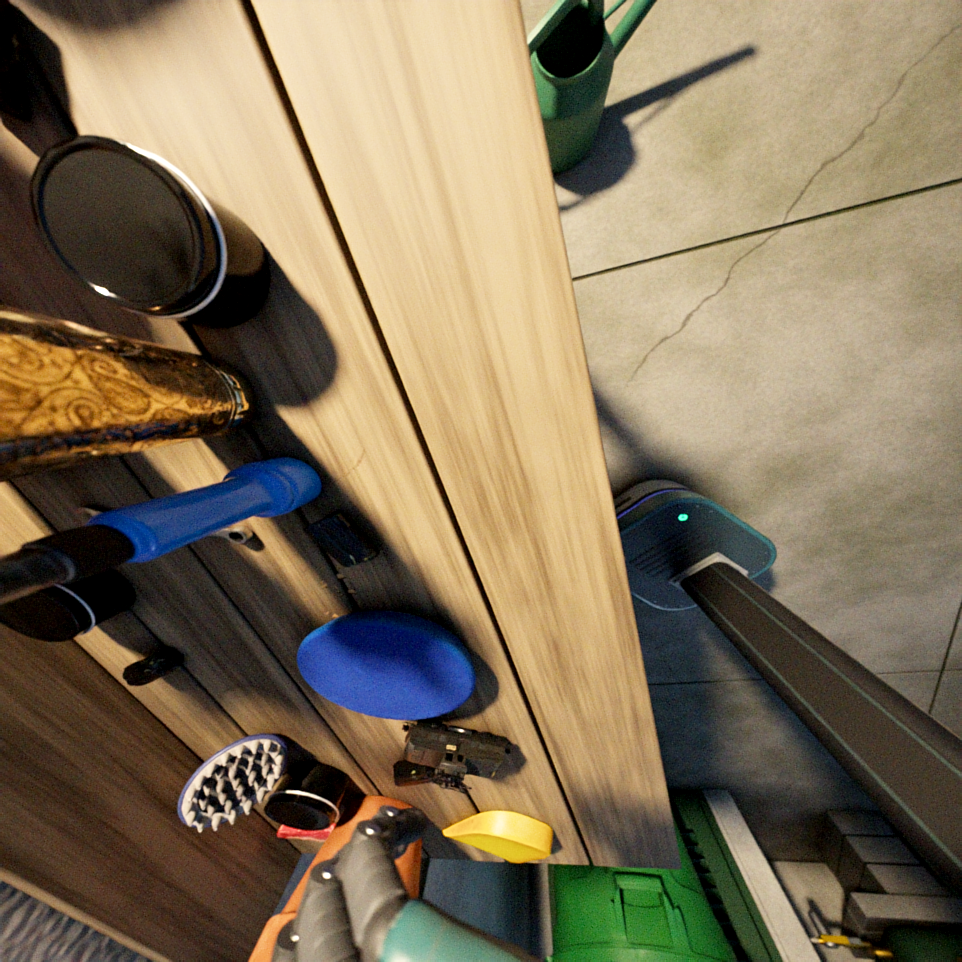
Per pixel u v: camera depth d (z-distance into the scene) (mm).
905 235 757
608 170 760
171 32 145
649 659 1369
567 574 243
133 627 317
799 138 709
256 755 342
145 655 334
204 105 155
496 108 145
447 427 206
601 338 902
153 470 241
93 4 144
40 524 274
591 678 286
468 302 177
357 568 261
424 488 226
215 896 388
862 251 775
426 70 142
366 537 240
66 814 301
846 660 534
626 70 693
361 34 140
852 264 787
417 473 222
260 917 426
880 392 891
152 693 361
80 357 120
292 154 159
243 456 229
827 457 973
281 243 174
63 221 144
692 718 1491
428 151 153
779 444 971
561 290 171
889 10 628
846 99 680
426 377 195
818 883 1807
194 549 269
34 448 111
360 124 152
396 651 259
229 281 161
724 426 965
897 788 401
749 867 1408
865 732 454
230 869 408
